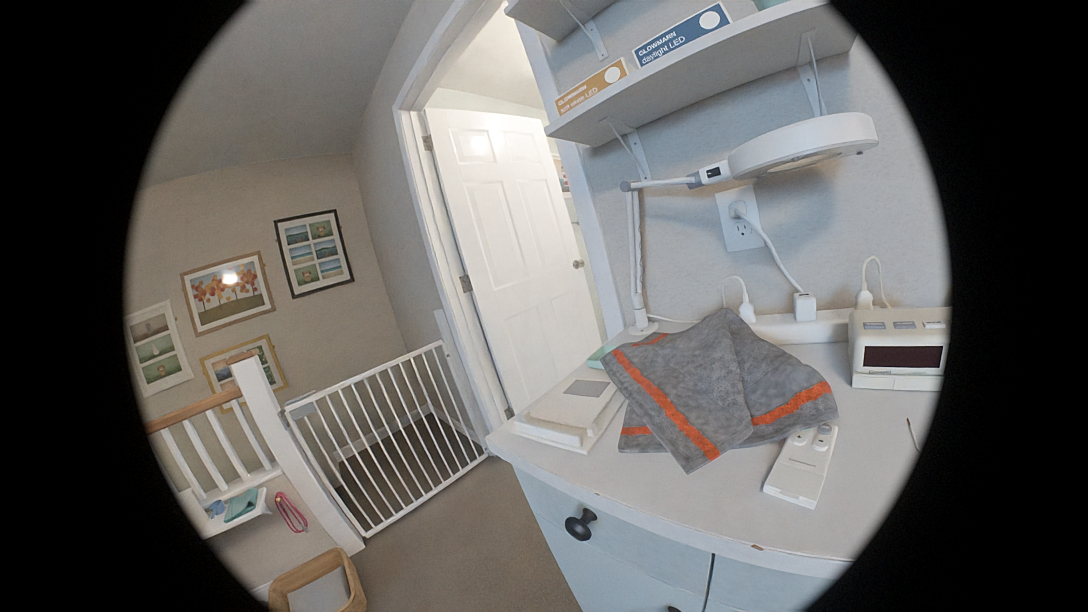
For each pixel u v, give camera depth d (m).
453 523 1.038
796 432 0.174
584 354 1.835
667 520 0.162
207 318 1.176
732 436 0.207
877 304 0.280
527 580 0.713
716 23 0.228
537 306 1.606
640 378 0.344
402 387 2.141
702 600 0.175
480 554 0.854
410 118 1.199
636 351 0.402
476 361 1.372
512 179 1.544
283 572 0.623
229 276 1.303
